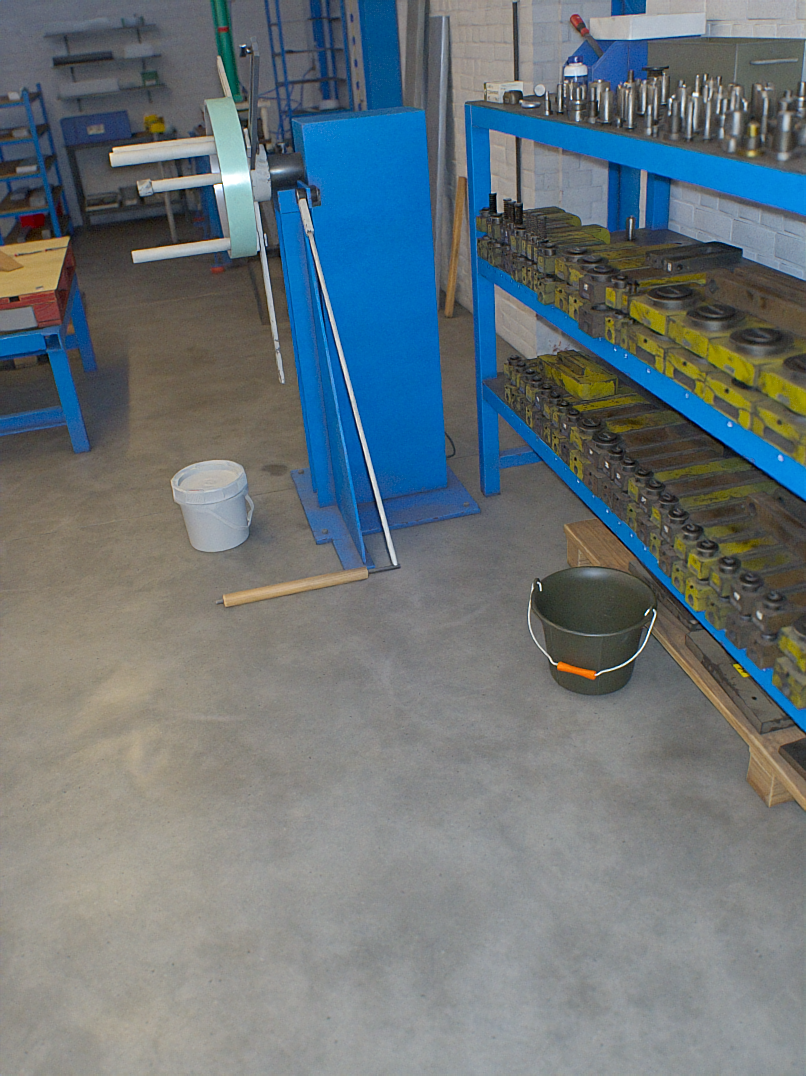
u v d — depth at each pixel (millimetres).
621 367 2159
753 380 1632
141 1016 1732
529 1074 1582
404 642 2709
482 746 2307
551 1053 1611
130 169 9056
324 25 7943
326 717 2448
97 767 2344
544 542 3138
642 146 1863
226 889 1982
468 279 5421
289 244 2965
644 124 1896
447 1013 1694
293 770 2284
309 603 2927
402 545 3195
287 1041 1669
